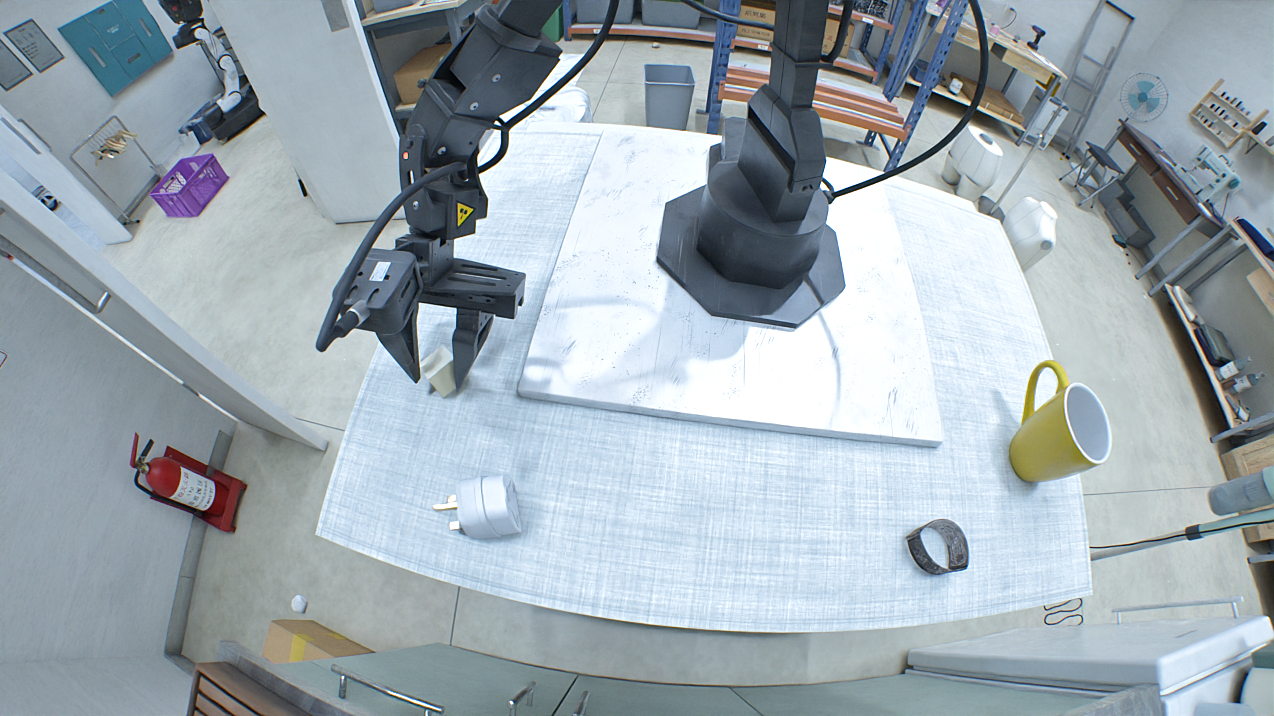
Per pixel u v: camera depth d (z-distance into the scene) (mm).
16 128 871
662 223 479
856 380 404
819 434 388
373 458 369
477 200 297
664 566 338
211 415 1151
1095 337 1628
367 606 1052
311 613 1012
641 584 330
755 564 339
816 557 340
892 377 407
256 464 1226
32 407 462
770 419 384
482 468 371
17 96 927
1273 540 925
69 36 1084
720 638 1072
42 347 485
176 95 2158
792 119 302
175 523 935
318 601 1035
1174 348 1648
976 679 671
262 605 992
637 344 416
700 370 405
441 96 236
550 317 428
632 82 2390
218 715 231
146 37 1632
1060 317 1671
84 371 612
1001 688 558
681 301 441
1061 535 332
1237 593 865
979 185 1839
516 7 192
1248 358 1117
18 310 417
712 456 383
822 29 238
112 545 666
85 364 614
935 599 315
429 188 281
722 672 1023
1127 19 1561
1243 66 981
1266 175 1010
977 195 1916
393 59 1848
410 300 254
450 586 1111
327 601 1040
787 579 332
